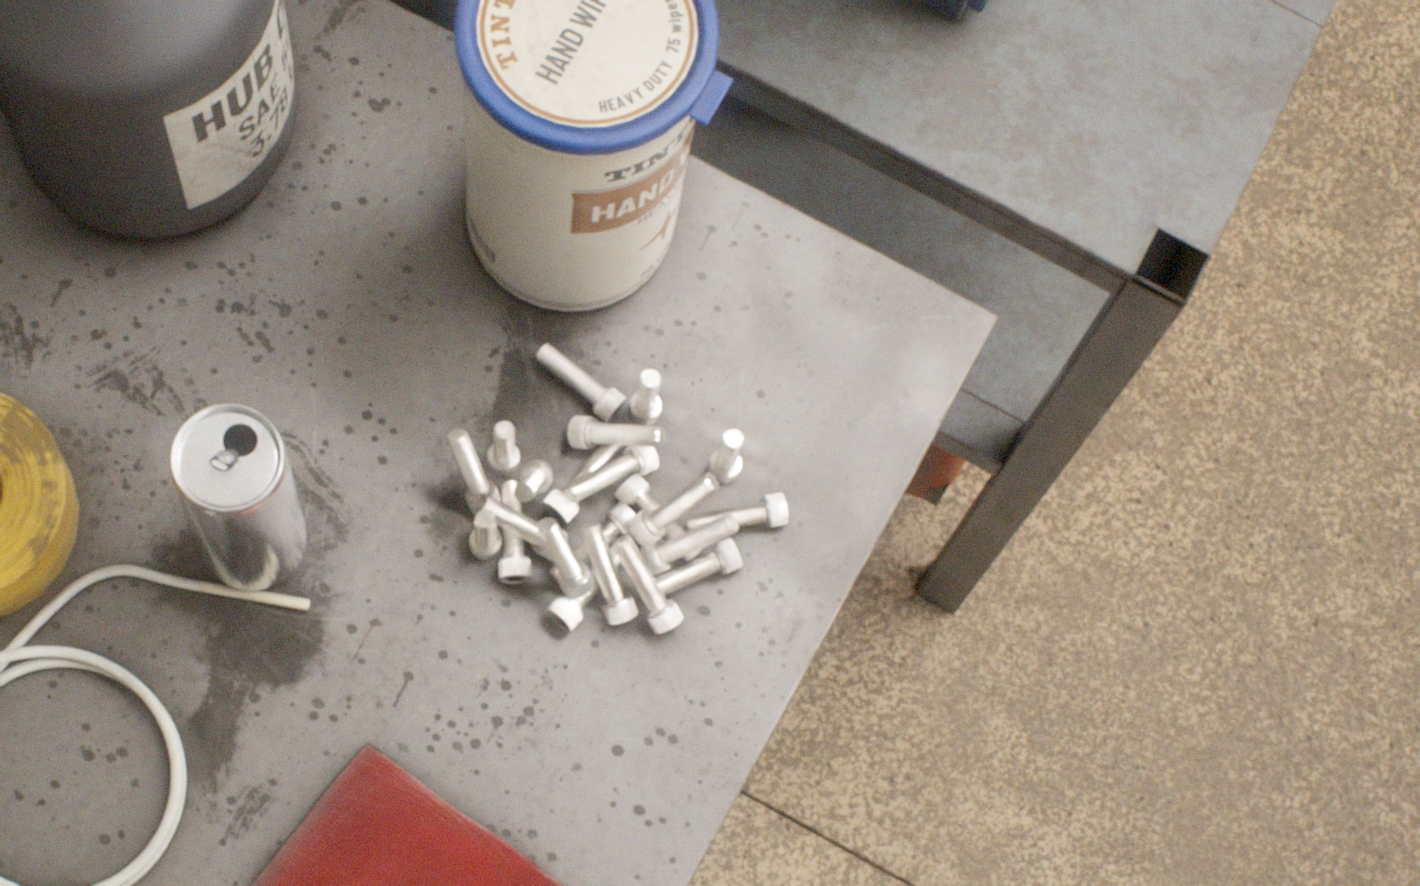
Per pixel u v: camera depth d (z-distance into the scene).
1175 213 1.526
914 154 1.537
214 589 1.360
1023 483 1.909
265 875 1.314
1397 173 2.394
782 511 1.356
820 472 1.380
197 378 1.398
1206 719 2.254
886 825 2.233
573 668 1.352
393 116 1.438
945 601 2.258
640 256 1.353
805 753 2.251
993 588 2.289
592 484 1.354
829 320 1.403
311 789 1.337
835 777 2.245
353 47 1.450
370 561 1.369
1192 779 2.240
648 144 1.194
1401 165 2.397
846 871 2.222
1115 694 2.261
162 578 1.363
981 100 1.547
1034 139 1.539
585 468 1.368
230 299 1.410
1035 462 1.860
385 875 1.311
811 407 1.390
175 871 1.326
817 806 2.238
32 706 1.350
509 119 1.180
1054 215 1.526
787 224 1.418
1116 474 2.316
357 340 1.403
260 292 1.411
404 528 1.374
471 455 1.341
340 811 1.315
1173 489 2.312
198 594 1.365
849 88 1.549
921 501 2.311
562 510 1.358
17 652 1.344
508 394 1.393
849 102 1.547
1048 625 2.279
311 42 1.451
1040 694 2.262
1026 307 1.935
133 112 1.254
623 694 1.348
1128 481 2.314
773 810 2.244
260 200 1.425
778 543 1.369
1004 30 1.559
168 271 1.415
